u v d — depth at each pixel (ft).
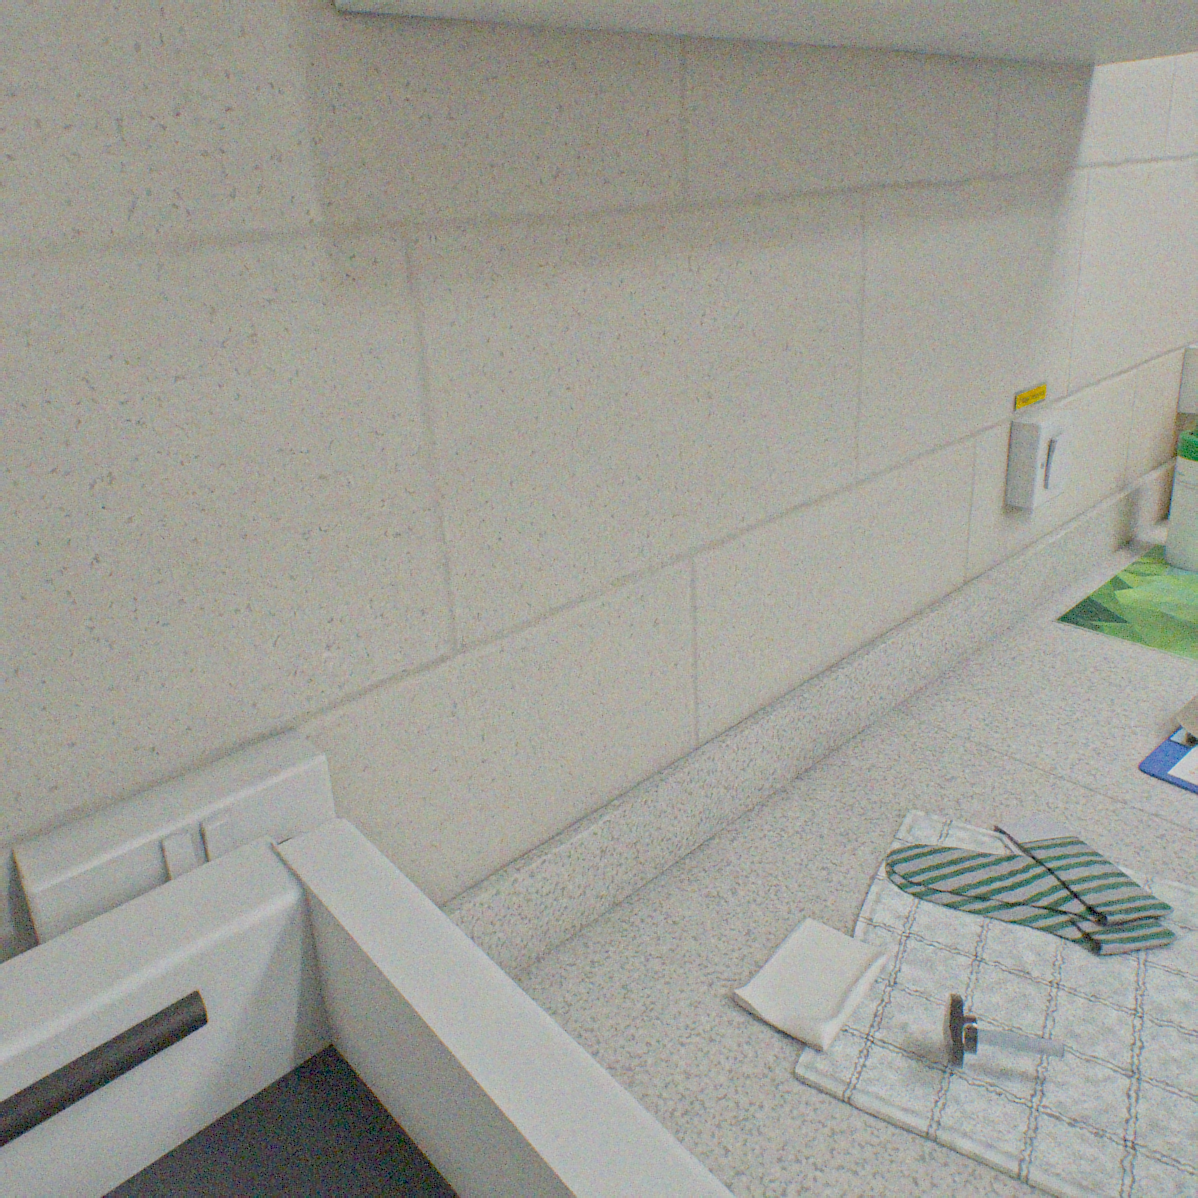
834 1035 1.956
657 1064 1.953
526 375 1.944
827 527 2.798
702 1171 0.776
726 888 2.427
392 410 1.752
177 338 1.474
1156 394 4.433
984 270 3.128
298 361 1.612
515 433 1.954
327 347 1.643
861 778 2.832
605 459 2.140
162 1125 1.071
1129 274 3.946
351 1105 1.107
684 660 2.469
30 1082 0.962
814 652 2.882
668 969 2.188
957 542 3.373
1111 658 3.414
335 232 1.612
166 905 1.122
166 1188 1.035
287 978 1.145
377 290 1.685
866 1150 1.754
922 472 3.111
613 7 1.671
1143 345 4.205
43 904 1.369
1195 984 2.038
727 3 1.708
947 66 2.753
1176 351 4.502
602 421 2.111
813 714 2.849
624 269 2.068
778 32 2.088
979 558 3.516
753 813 2.708
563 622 2.150
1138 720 3.029
